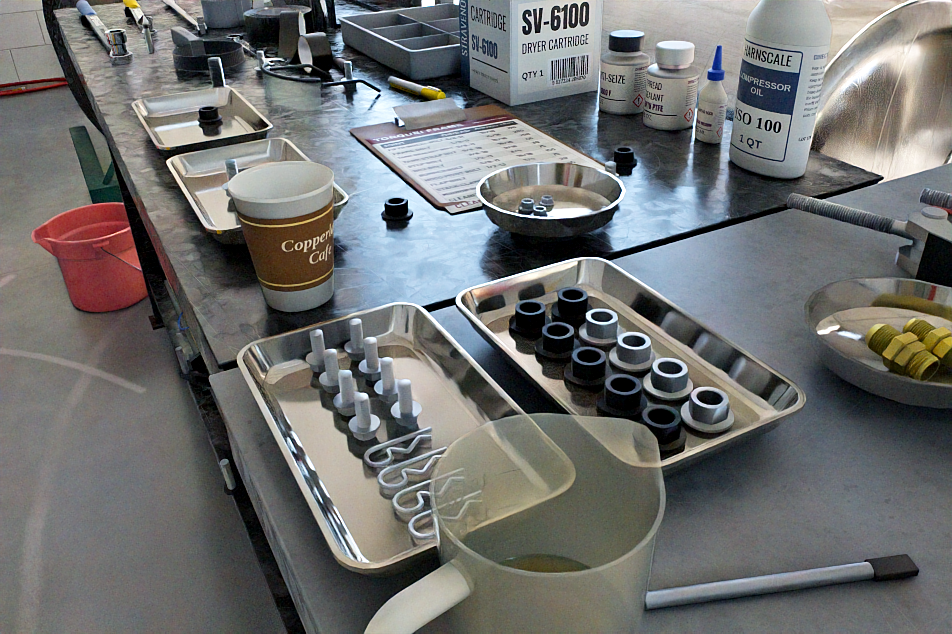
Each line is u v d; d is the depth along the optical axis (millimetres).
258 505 573
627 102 1139
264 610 1544
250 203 638
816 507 482
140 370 2260
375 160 1019
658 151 1018
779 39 860
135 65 1495
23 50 5007
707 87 1015
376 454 519
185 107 1192
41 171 3671
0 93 4800
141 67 1480
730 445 502
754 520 474
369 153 1043
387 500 483
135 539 1711
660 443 510
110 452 1959
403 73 1364
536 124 1125
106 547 1694
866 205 857
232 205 881
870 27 1527
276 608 1340
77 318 2519
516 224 772
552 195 873
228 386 606
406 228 841
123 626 1522
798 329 651
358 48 1524
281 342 600
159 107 1177
